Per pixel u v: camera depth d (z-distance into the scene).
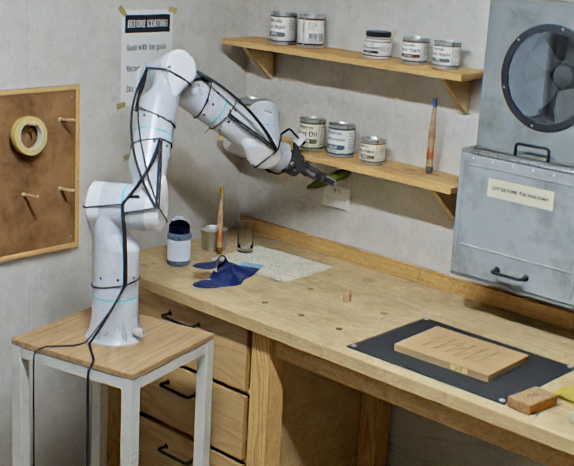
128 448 2.863
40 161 3.315
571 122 2.919
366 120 3.567
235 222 4.024
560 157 2.961
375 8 3.476
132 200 2.903
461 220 3.112
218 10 3.745
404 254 3.543
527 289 3.000
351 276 3.531
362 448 3.668
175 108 3.020
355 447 3.676
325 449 3.554
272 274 3.491
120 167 3.575
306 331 3.031
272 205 3.908
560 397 2.672
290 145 3.665
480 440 3.450
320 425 3.507
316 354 2.955
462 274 3.146
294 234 3.832
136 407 2.849
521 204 2.973
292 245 3.836
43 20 3.246
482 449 3.450
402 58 3.281
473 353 2.874
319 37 3.553
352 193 3.652
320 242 3.756
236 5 3.801
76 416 3.660
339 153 3.506
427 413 2.807
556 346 3.022
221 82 3.825
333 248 3.720
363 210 3.631
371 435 3.633
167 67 3.005
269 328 3.062
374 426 3.618
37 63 3.261
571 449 2.468
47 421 3.574
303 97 3.735
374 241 3.619
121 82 3.504
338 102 3.635
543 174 2.914
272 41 3.614
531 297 3.249
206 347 3.099
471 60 3.267
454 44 3.173
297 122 3.770
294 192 3.828
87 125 3.443
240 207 4.019
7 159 3.229
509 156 2.992
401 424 3.657
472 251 3.102
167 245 3.530
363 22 3.516
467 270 3.123
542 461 2.596
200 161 3.831
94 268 2.978
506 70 3.028
